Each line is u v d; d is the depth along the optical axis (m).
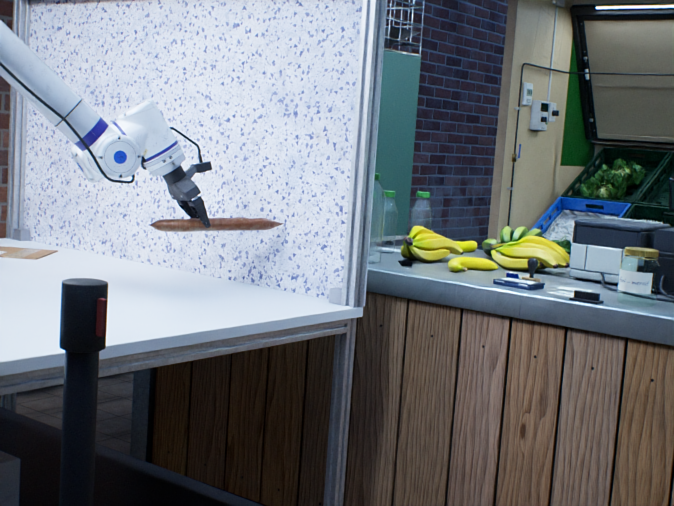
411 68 3.240
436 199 6.939
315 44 2.480
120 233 2.970
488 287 2.475
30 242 3.203
